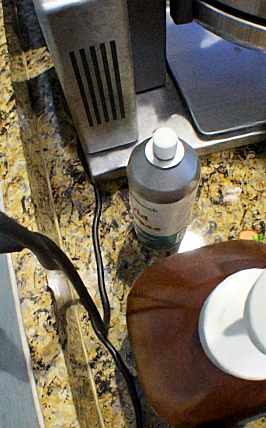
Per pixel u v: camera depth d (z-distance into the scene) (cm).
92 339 37.9
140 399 35.5
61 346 28.3
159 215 29.3
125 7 22.6
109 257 40.2
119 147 39.9
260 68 40.5
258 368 15.0
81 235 41.4
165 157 24.3
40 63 50.0
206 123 39.1
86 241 41.1
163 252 39.6
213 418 20.0
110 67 27.9
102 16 22.8
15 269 30.4
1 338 24.4
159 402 21.8
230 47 42.0
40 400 27.0
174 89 41.3
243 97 39.5
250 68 40.6
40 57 50.4
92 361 37.2
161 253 39.6
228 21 27.9
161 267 24.1
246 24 27.1
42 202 36.9
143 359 22.7
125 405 35.5
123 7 22.5
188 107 39.0
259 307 10.8
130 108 33.6
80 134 36.1
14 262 30.6
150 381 22.2
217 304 16.1
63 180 43.7
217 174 41.3
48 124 46.5
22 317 29.1
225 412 19.4
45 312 29.0
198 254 23.7
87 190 42.9
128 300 24.8
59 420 26.4
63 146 45.1
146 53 35.8
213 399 18.4
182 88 40.5
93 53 26.0
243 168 41.1
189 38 43.2
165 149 23.3
